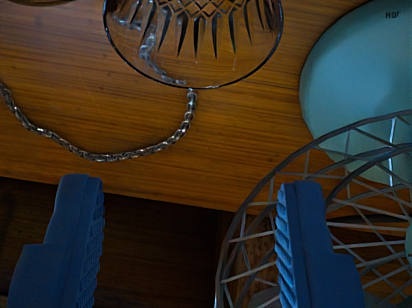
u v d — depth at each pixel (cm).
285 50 62.3
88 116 66.9
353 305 24.1
